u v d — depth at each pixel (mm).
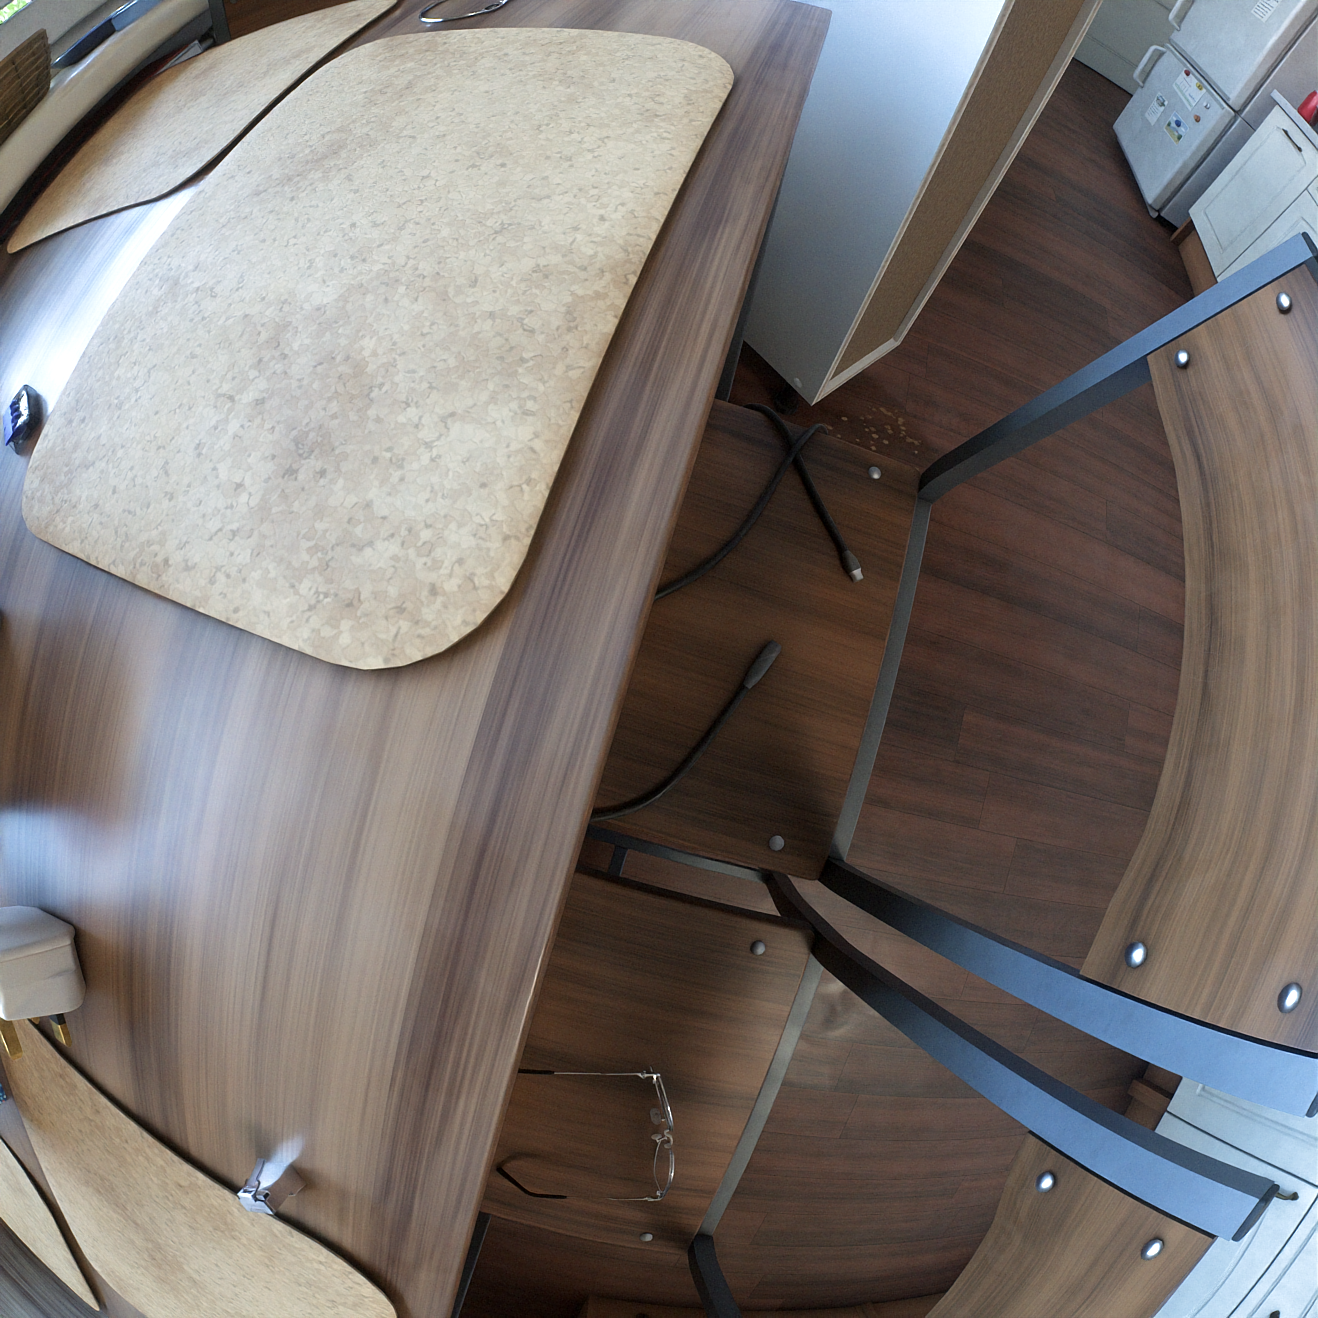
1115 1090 763
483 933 123
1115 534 959
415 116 165
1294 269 125
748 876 663
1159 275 1121
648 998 412
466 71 171
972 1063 229
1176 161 917
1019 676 904
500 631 135
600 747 131
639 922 423
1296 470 157
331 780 127
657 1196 376
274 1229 94
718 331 150
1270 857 133
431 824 127
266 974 118
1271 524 174
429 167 158
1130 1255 77
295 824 125
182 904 119
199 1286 76
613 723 133
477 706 132
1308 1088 55
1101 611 930
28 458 140
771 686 456
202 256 152
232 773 126
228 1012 114
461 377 143
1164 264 1136
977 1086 218
